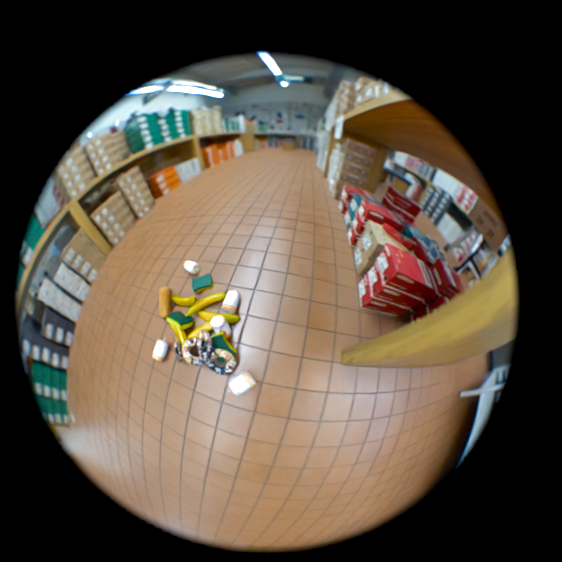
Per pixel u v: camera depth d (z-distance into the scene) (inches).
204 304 19.96
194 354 17.74
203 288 21.75
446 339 3.21
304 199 35.83
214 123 44.17
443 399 9.22
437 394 10.57
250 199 36.01
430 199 40.70
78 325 18.89
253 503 6.04
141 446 9.23
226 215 32.14
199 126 36.75
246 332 19.10
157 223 35.14
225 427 13.38
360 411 13.33
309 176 49.67
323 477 8.59
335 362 16.94
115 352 16.92
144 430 11.18
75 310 18.88
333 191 37.49
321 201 35.68
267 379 16.35
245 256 25.06
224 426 13.44
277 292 21.66
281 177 47.20
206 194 41.35
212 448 11.67
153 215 39.44
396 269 11.46
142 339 18.44
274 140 148.32
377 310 19.27
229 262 24.57
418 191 52.24
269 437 12.79
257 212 32.03
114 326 19.33
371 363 11.66
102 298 22.84
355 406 13.80
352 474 7.82
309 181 45.47
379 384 14.68
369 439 10.79
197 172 64.21
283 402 14.98
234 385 14.36
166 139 27.14
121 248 32.10
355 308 20.13
